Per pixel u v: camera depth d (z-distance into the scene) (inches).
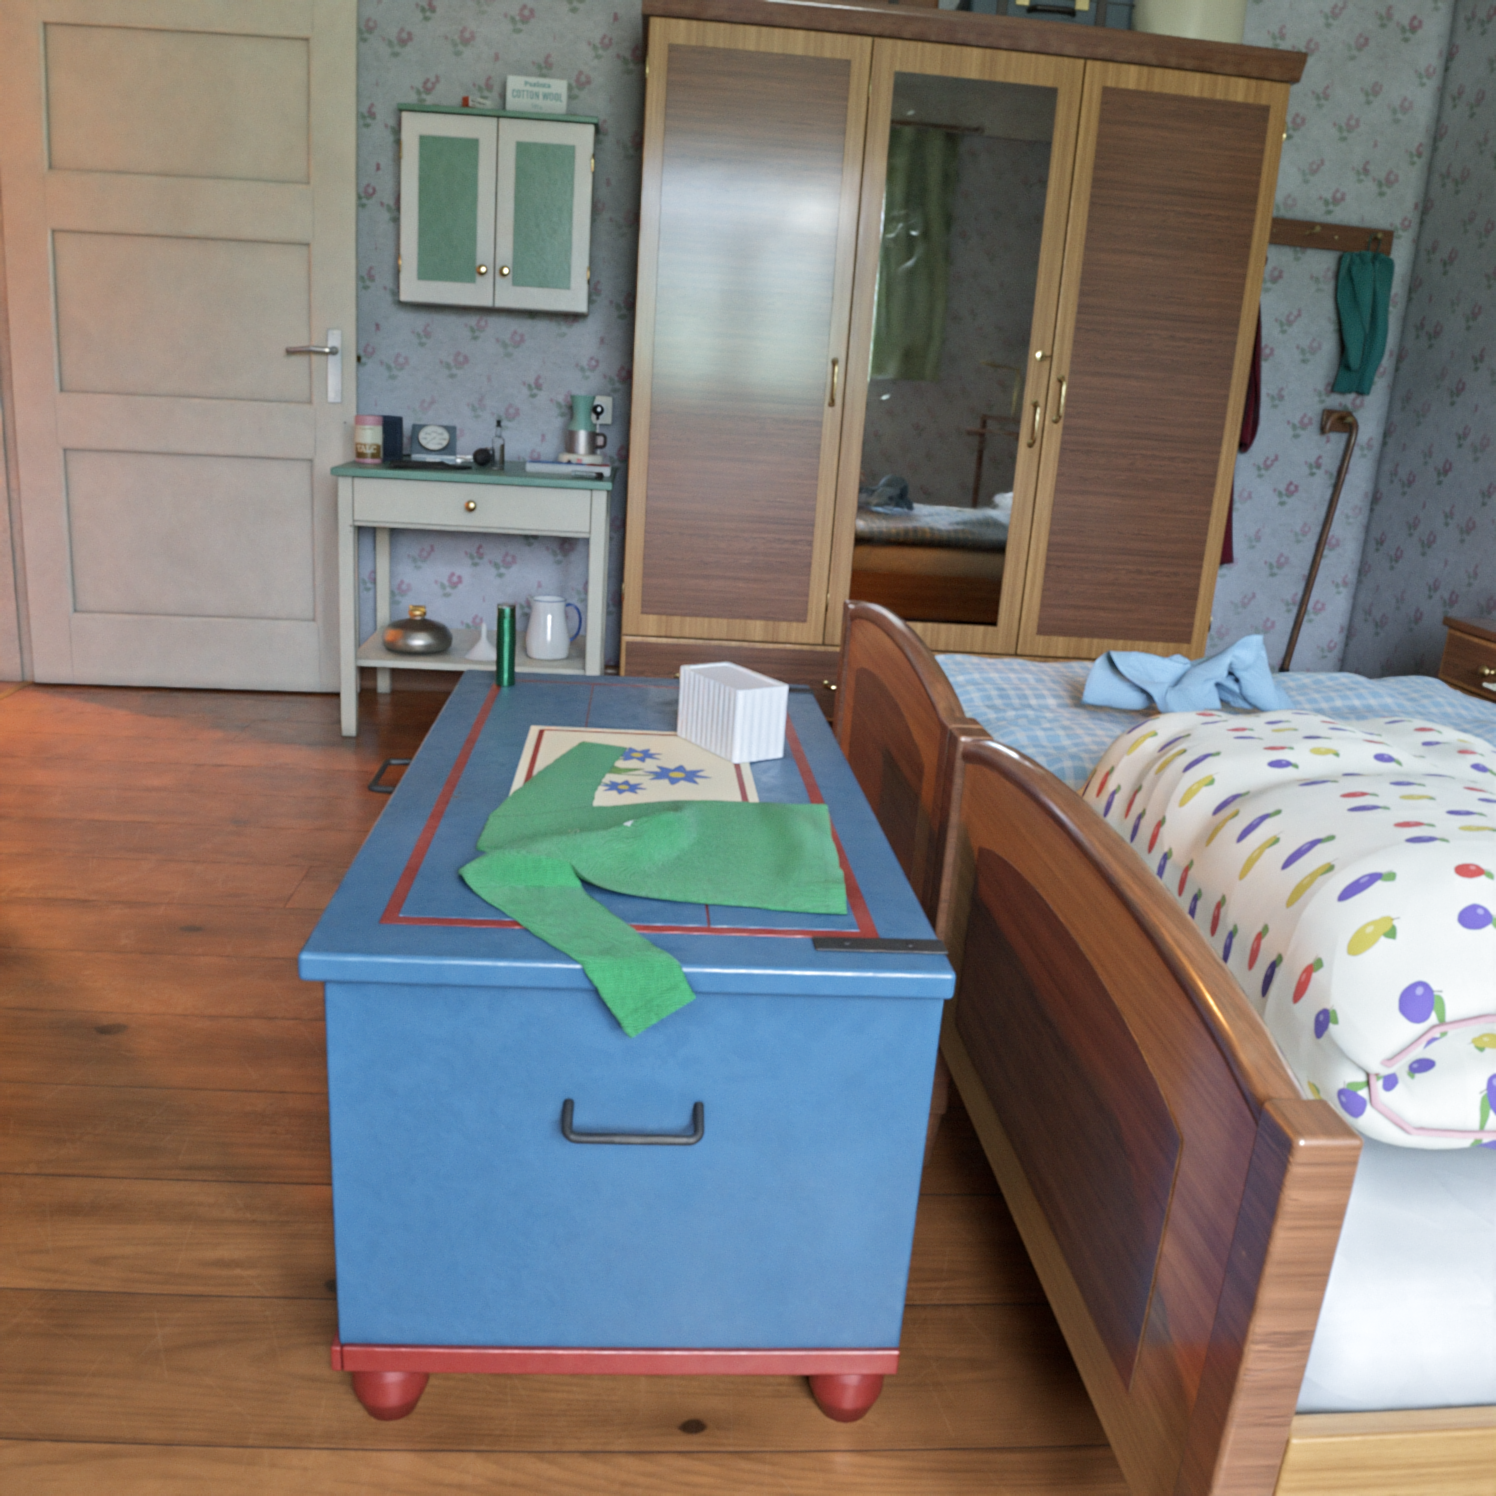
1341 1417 33.63
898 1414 53.28
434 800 59.20
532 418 156.02
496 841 54.14
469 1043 45.50
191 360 146.51
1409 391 158.56
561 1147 46.95
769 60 125.92
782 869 53.06
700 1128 45.86
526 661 145.41
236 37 137.58
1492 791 46.06
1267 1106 31.65
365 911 46.98
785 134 127.99
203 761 130.41
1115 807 54.36
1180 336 136.46
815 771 67.59
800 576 140.78
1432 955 36.24
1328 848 40.47
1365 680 90.82
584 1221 47.92
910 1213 48.89
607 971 44.08
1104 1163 43.04
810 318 133.23
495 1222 47.66
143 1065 75.04
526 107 141.28
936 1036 46.80
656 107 126.51
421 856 52.39
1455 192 149.67
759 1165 47.78
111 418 146.60
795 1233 48.76
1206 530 142.66
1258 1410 32.39
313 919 96.24
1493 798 42.76
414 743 141.43
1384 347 157.70
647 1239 48.35
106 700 149.67
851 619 98.61
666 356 133.25
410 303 149.82
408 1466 48.89
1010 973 54.65
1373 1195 38.12
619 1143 45.26
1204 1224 35.59
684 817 55.35
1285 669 169.74
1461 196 148.49
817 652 143.35
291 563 154.35
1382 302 156.17
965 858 63.09
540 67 145.04
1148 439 139.33
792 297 132.51
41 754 128.93
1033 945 51.76
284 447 149.86
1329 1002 37.24
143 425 147.25
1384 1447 33.14
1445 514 150.53
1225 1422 32.66
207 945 90.76
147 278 143.45
